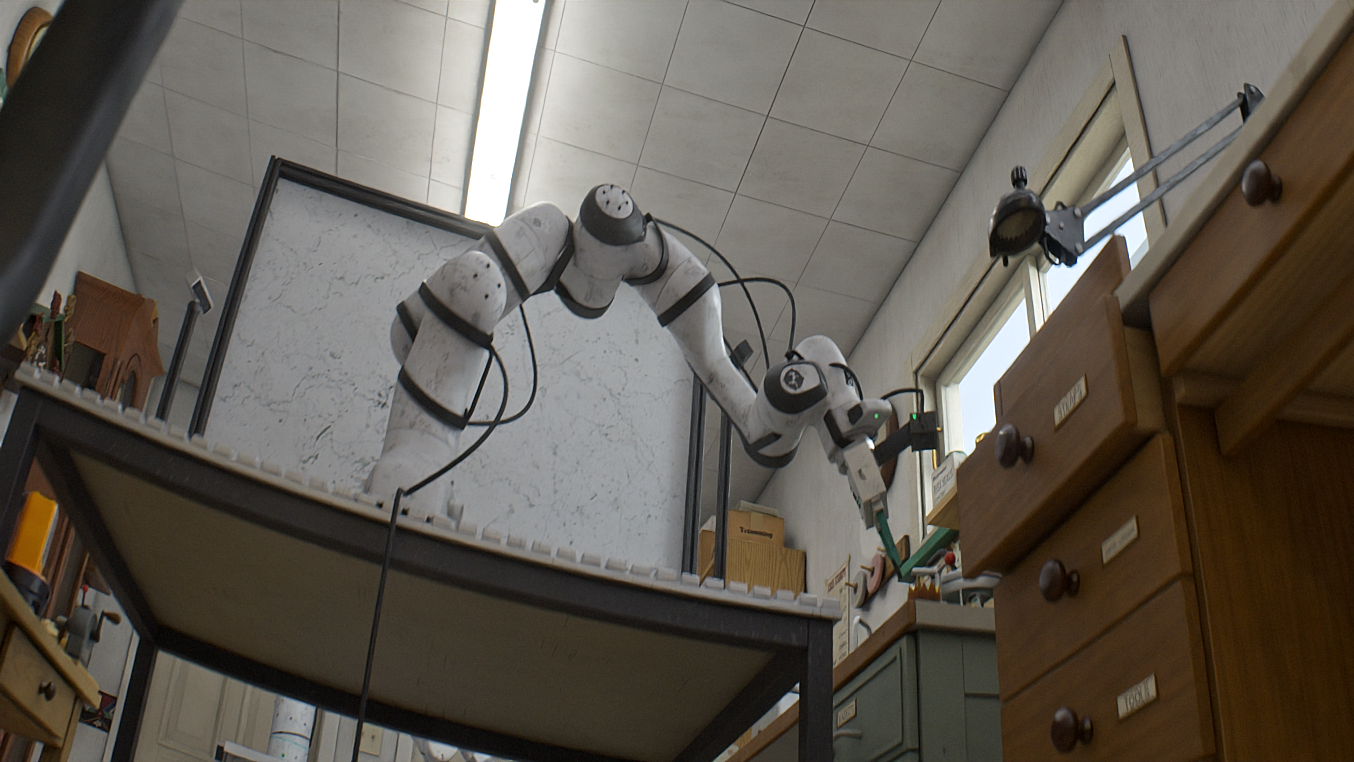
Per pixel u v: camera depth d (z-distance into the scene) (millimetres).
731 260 3322
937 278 3060
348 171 3131
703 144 2997
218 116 3009
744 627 1287
